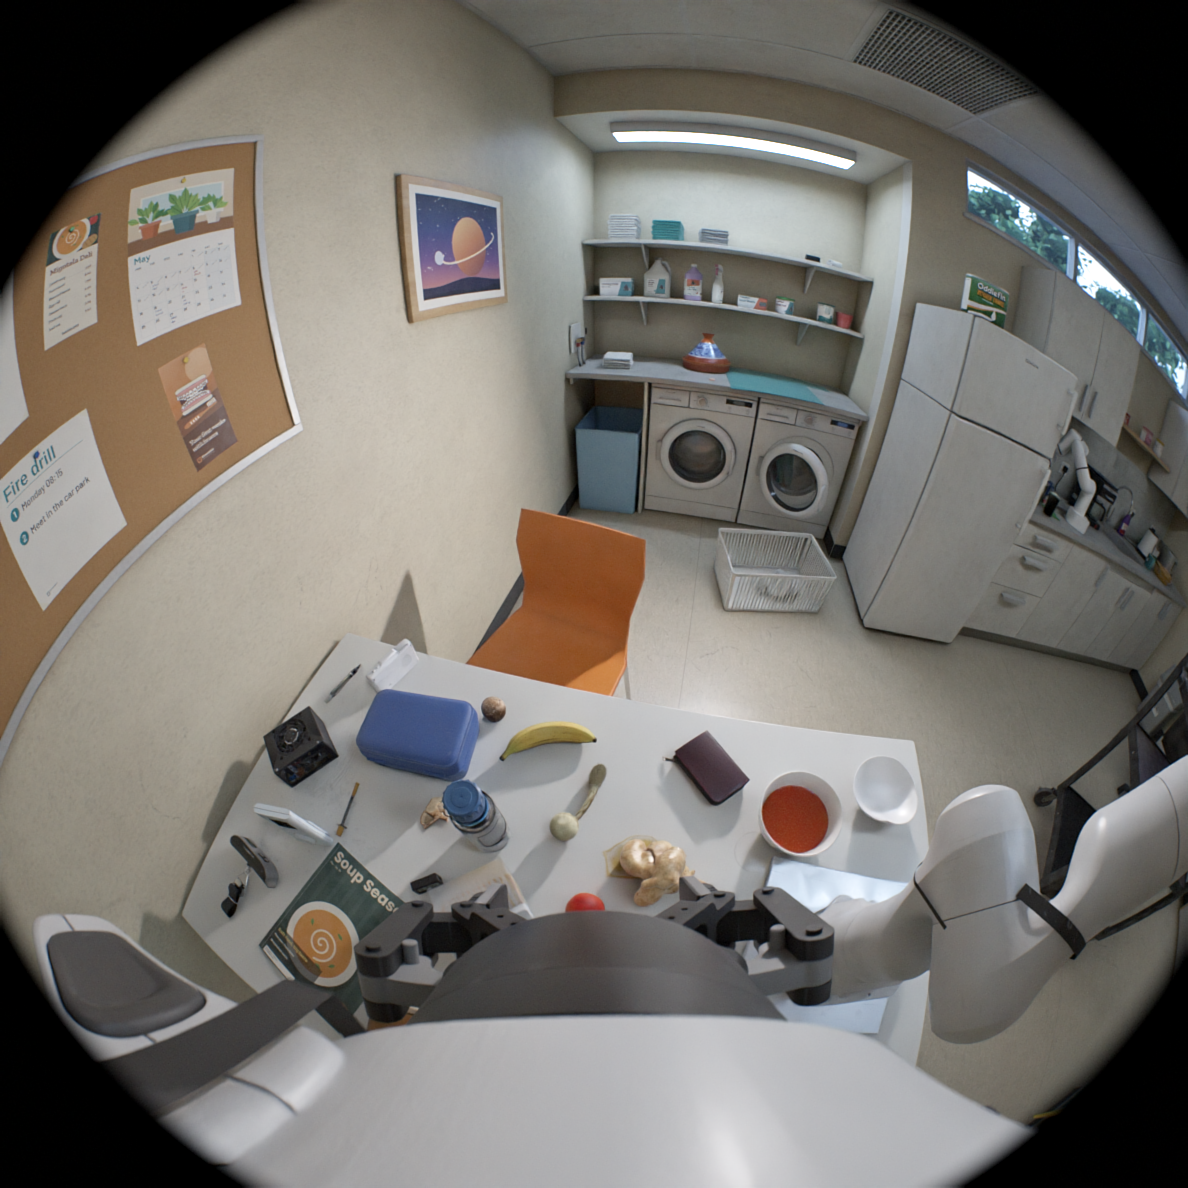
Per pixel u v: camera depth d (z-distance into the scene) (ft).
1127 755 3.313
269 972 1.128
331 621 2.863
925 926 0.809
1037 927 0.390
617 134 3.731
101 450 0.807
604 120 3.430
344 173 1.404
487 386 4.476
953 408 3.580
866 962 0.912
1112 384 2.298
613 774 2.220
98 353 0.573
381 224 2.022
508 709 2.526
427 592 4.210
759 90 2.283
